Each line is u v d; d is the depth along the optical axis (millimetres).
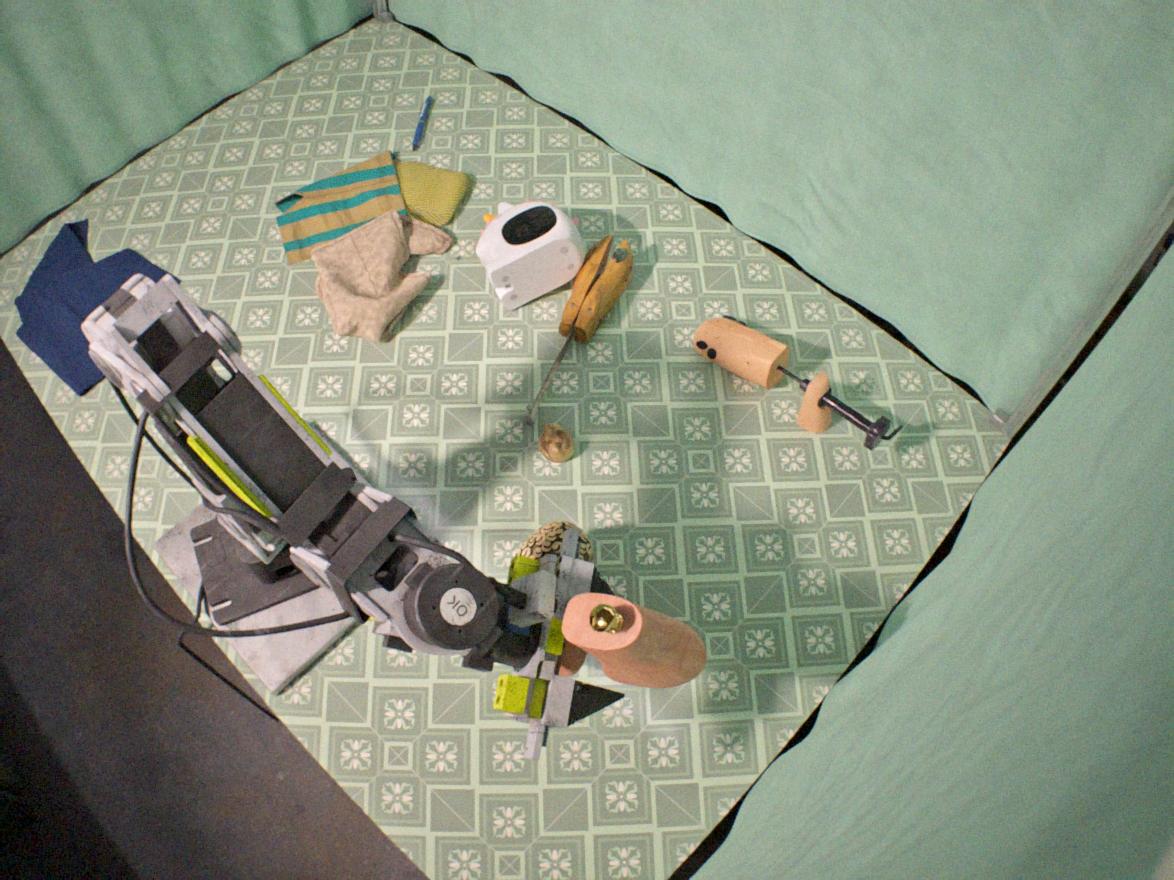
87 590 1748
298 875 1479
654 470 1051
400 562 687
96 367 1099
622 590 972
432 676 915
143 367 584
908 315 1141
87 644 1685
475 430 1072
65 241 1201
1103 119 737
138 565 1787
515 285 1133
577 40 1241
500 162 1315
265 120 1366
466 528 1005
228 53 1336
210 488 752
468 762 869
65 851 1451
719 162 1214
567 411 1089
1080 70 720
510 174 1301
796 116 1045
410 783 855
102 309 623
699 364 1131
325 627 923
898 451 1074
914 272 1086
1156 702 167
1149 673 181
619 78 1219
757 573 987
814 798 533
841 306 1190
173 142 1341
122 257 1192
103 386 1089
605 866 818
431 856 817
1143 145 716
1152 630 194
